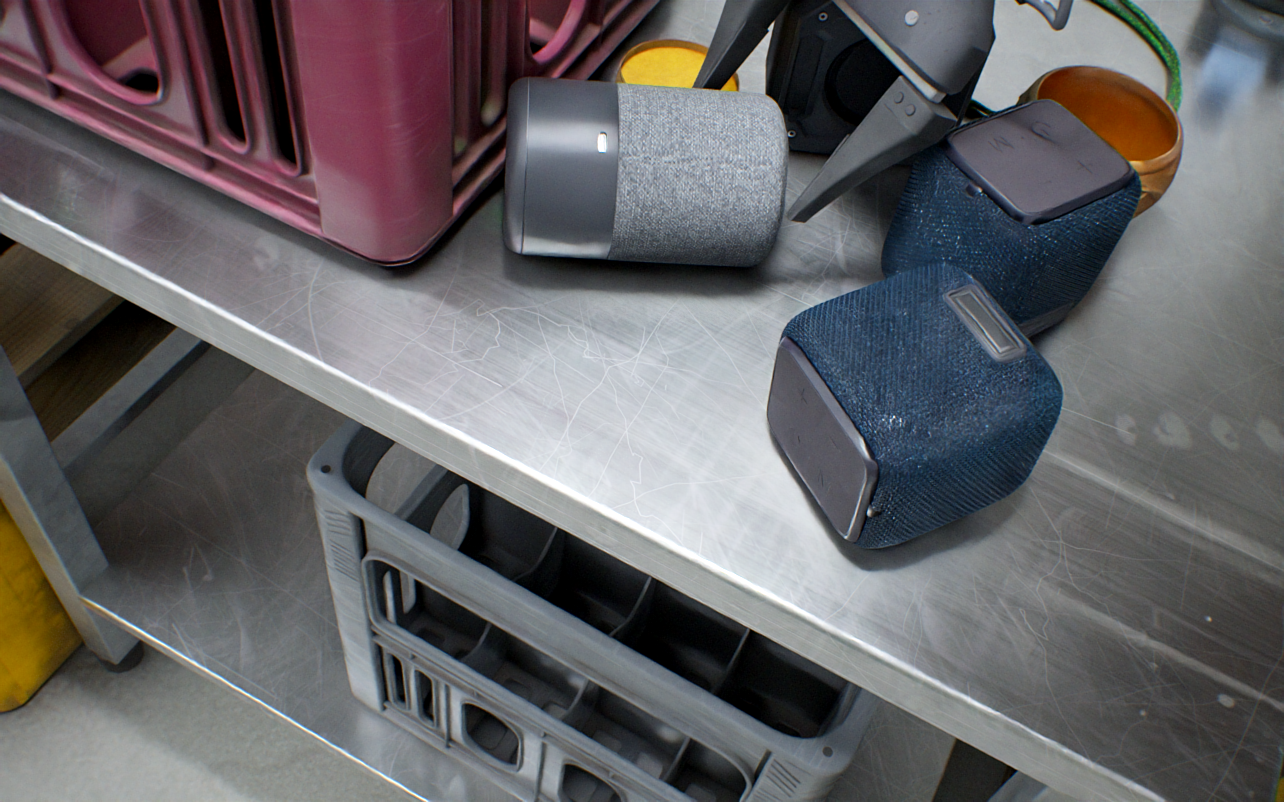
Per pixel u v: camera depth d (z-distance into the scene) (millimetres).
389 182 502
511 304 552
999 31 729
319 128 490
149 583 1117
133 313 1503
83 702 1225
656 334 551
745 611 489
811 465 486
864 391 445
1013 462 463
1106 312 594
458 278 557
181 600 1111
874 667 471
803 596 477
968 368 450
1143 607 493
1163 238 632
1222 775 452
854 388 447
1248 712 470
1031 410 449
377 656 971
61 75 563
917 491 445
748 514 498
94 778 1181
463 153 563
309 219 546
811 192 532
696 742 1017
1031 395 448
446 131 514
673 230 529
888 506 450
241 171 550
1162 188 598
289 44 474
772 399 501
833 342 458
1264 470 545
